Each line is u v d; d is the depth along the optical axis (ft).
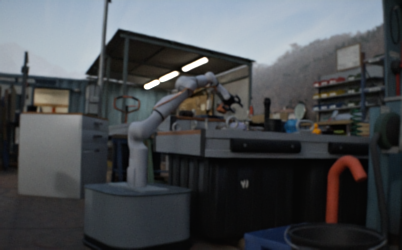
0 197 9.988
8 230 6.423
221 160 5.829
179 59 27.060
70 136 10.822
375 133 5.423
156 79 33.619
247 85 25.805
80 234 6.597
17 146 22.081
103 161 12.826
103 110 37.361
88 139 11.374
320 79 18.502
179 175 7.179
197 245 6.268
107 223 5.375
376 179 5.304
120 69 32.477
